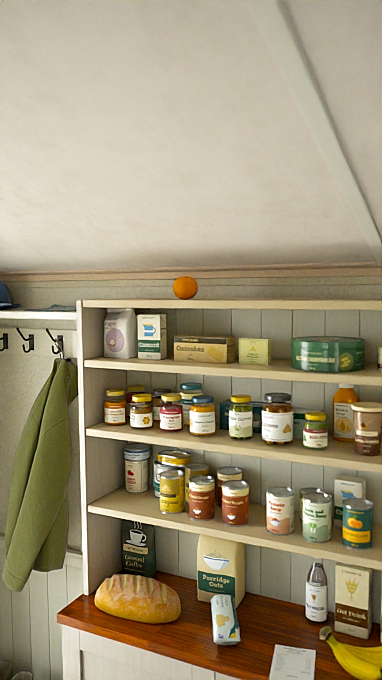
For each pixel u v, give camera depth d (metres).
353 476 1.667
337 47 0.764
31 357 2.214
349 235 1.421
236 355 1.798
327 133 0.959
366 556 1.447
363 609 1.587
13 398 2.271
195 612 1.730
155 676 1.614
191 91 0.899
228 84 0.871
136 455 1.881
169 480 1.719
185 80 0.873
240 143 1.040
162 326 1.753
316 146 1.020
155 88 0.902
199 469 1.793
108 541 1.917
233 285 1.818
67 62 0.862
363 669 1.404
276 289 1.764
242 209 1.337
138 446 1.933
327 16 0.711
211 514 1.682
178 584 1.893
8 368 2.270
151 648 1.588
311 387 1.701
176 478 1.720
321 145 1.000
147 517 1.711
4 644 2.390
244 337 1.781
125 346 1.782
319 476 1.711
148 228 1.536
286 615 1.710
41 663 2.307
